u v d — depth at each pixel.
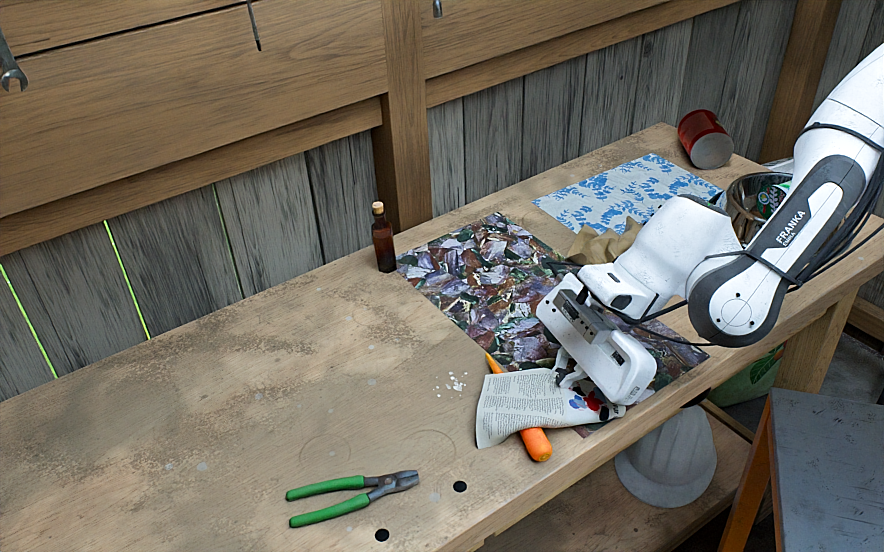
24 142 0.980
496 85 1.519
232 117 1.132
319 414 1.077
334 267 1.361
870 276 1.317
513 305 1.246
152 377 1.157
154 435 1.062
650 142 1.675
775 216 0.859
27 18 0.914
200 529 0.934
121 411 1.102
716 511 1.696
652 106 1.849
